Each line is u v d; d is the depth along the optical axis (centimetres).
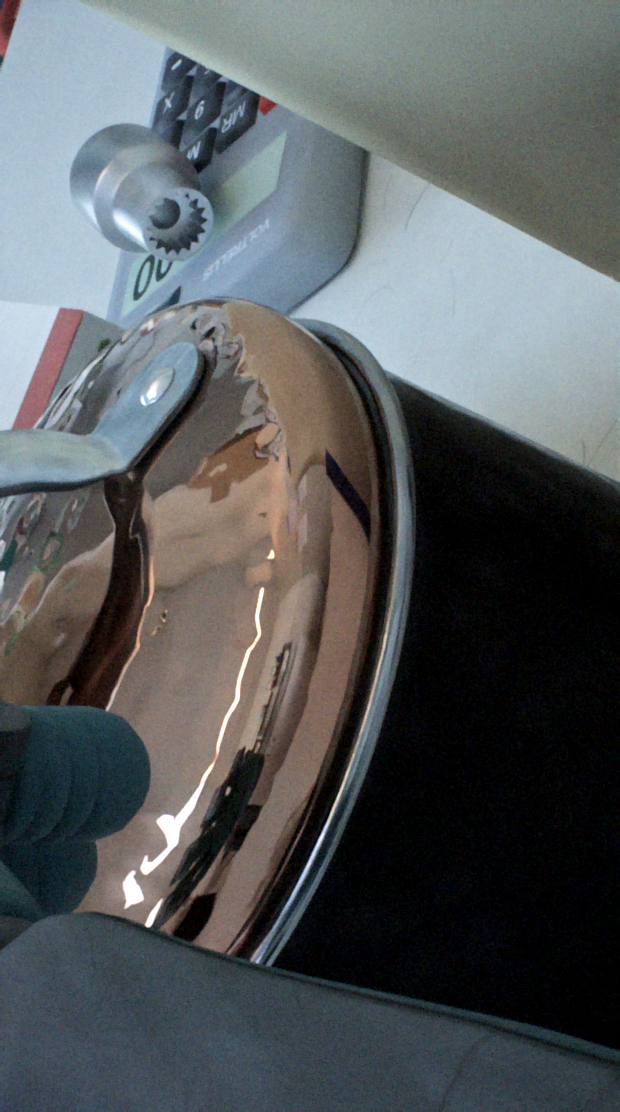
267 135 64.7
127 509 31.6
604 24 36.0
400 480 30.4
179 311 33.9
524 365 53.4
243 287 62.9
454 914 30.2
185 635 29.6
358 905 29.6
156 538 30.8
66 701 30.9
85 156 66.1
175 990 14.9
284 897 29.5
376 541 29.9
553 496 32.8
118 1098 14.5
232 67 40.6
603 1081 14.1
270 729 28.6
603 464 49.6
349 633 29.2
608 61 37.1
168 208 65.5
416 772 29.6
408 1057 14.3
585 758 30.9
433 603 30.1
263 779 28.6
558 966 31.0
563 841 30.7
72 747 21.5
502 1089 14.1
